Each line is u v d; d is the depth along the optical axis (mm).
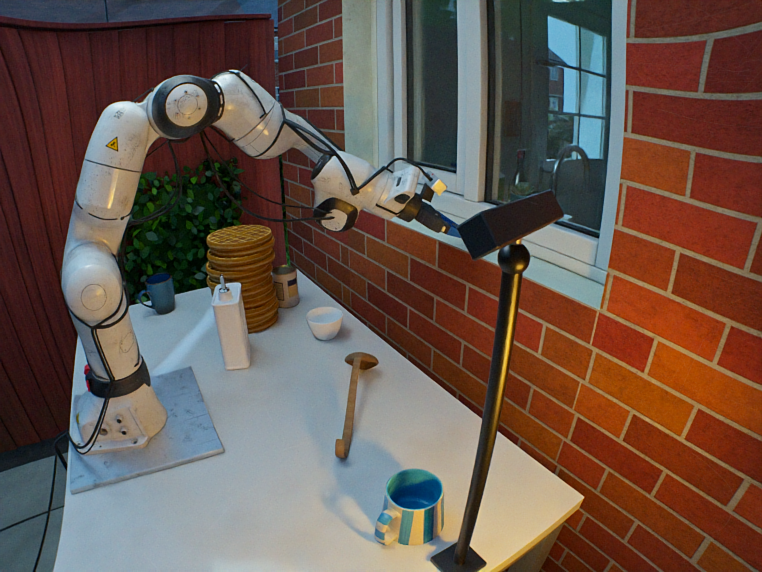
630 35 507
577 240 816
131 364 720
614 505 710
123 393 710
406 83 1211
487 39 894
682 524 579
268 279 1172
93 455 687
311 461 746
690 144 482
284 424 838
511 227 306
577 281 807
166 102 576
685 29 441
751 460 478
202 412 842
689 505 565
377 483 699
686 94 465
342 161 727
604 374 706
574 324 750
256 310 1140
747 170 424
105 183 597
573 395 778
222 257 1081
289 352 1085
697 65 441
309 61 1401
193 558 530
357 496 672
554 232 862
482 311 964
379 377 987
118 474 654
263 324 1182
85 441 698
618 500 700
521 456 739
